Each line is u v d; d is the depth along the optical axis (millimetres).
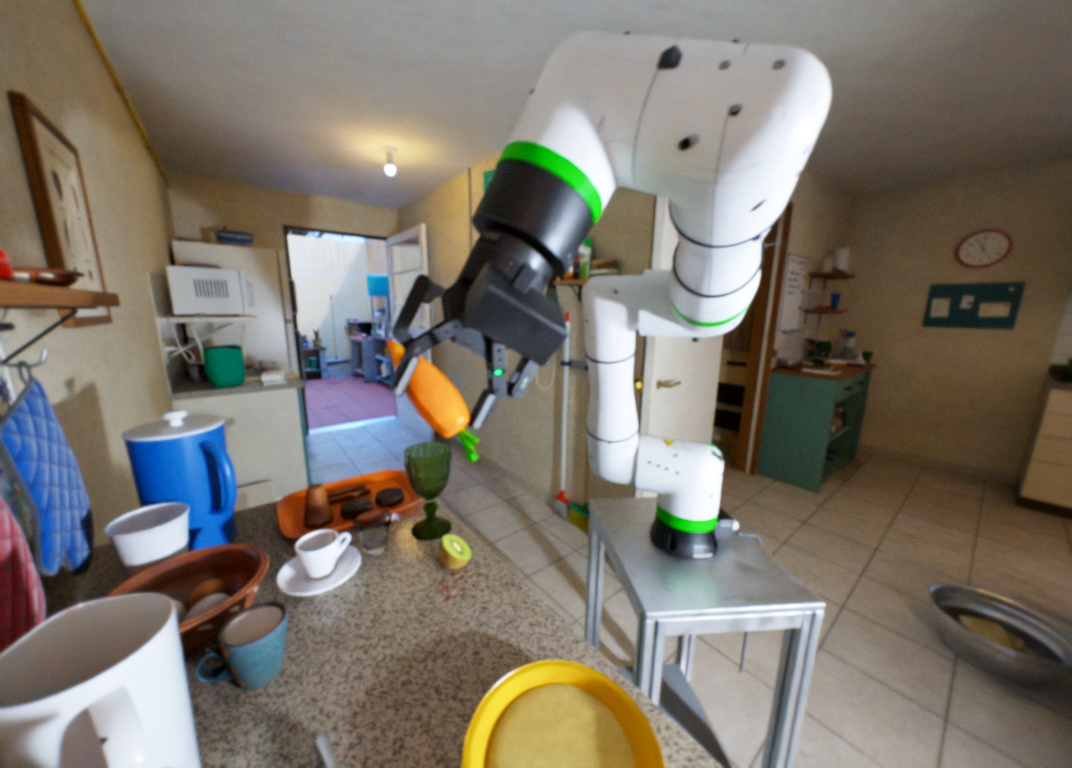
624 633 1587
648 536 938
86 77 1265
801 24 1439
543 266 324
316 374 7317
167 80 1833
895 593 1827
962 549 2172
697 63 256
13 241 676
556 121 293
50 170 824
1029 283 2823
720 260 403
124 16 1430
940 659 1481
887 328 3464
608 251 1983
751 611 716
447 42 1553
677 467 838
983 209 2953
